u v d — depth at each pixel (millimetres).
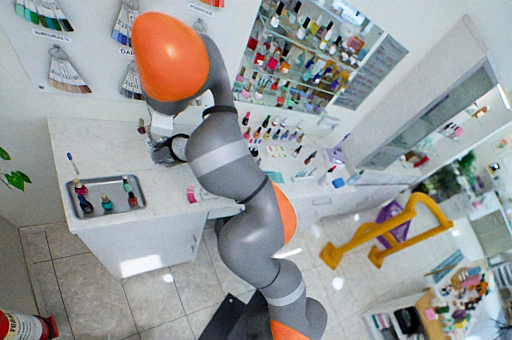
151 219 780
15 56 463
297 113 1241
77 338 1046
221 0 553
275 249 563
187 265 1547
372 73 1144
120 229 767
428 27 961
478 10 944
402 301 2205
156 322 1320
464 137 3185
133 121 812
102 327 1132
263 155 1197
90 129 703
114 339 1152
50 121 628
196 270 1578
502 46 1255
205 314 1530
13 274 827
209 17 598
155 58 300
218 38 668
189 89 371
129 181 705
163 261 1268
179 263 1515
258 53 761
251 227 505
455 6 889
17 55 455
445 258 4165
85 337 1069
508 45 1262
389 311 2150
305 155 1404
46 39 459
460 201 3979
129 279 1289
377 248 2912
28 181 584
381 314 2304
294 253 2173
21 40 436
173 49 301
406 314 2212
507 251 5747
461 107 1398
